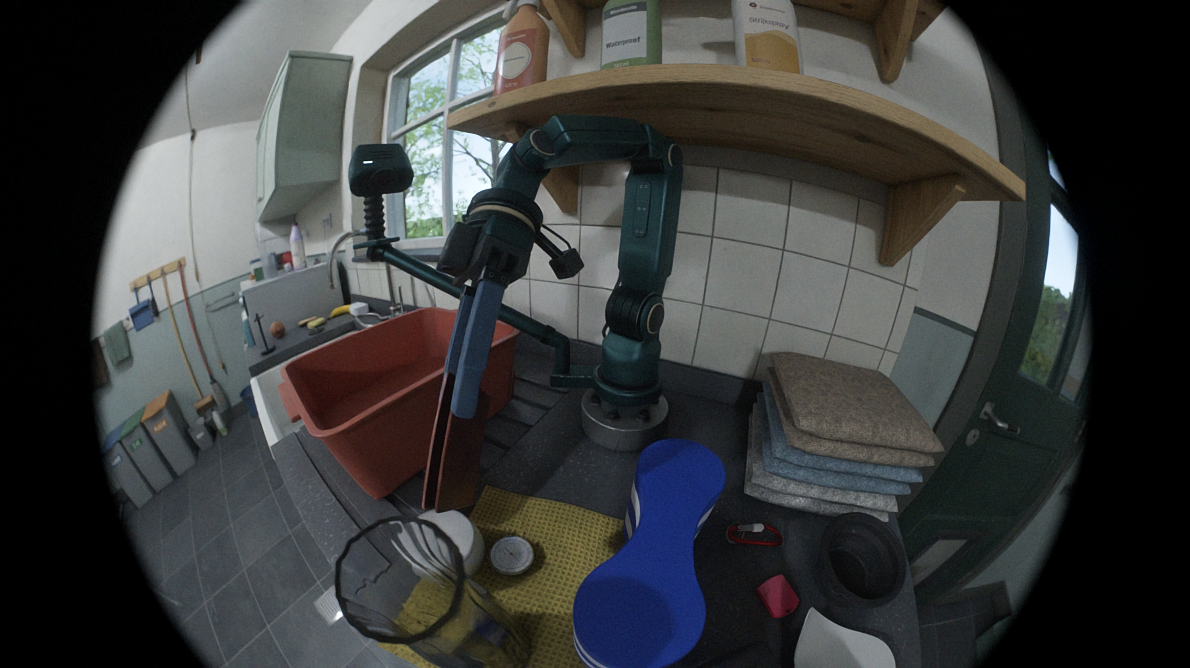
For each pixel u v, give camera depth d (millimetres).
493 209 208
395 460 319
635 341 408
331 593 638
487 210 206
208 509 574
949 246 249
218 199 823
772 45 154
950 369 312
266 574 534
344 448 244
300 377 361
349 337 451
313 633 437
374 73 693
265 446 1223
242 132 745
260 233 1148
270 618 367
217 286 1060
